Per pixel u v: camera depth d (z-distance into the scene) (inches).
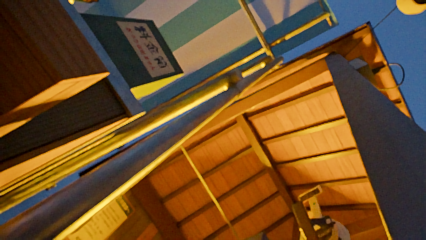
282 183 101.25
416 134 12.25
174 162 94.58
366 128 15.61
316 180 97.27
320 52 73.88
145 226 85.83
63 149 15.56
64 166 36.67
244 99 73.20
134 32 23.69
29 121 12.63
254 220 104.62
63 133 13.66
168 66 26.18
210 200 100.10
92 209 10.61
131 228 81.48
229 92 28.07
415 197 8.72
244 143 101.90
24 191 38.71
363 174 86.12
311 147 91.86
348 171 88.53
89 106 15.58
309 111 85.99
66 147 15.21
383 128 14.50
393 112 15.80
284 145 97.61
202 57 78.55
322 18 66.95
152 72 23.42
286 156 99.49
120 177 12.01
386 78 69.84
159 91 85.78
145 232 84.96
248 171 103.12
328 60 58.08
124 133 34.20
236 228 103.10
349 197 93.07
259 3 70.32
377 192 9.86
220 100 25.07
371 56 69.35
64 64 7.25
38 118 13.01
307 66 69.11
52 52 7.12
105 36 20.29
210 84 31.11
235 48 75.84
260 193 104.55
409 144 11.77
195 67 80.21
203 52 77.88
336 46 70.97
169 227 92.28
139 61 22.51
